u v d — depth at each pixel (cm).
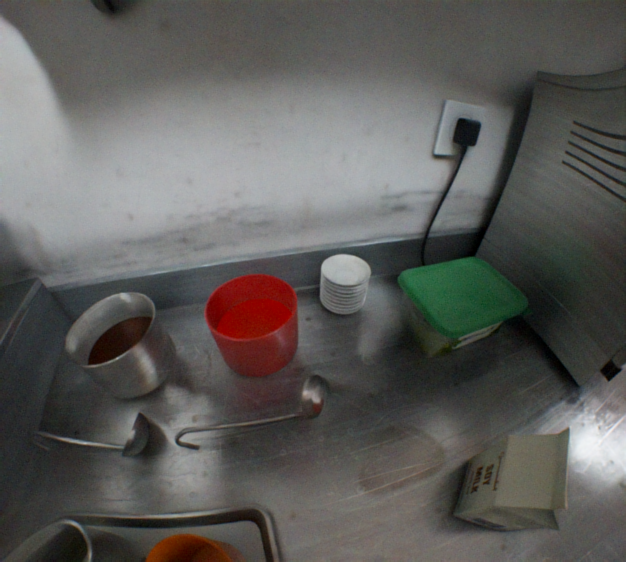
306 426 28.4
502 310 30.8
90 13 15.7
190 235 36.5
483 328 32.5
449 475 23.8
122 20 16.9
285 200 36.9
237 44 22.7
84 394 29.1
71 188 26.9
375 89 29.4
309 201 38.0
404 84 29.5
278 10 21.0
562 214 29.7
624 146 18.1
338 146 33.5
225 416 28.9
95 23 16.2
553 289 33.2
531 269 36.8
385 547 18.9
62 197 27.1
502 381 32.2
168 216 33.7
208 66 23.5
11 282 30.9
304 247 42.3
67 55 17.1
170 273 37.6
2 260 28.1
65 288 33.7
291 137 31.2
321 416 29.3
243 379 32.8
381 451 26.2
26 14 15.0
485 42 26.0
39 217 27.3
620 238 21.0
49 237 29.6
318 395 30.9
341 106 30.0
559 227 30.6
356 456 25.9
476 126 32.2
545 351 35.6
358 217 42.0
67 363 32.3
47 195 26.1
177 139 27.8
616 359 22.5
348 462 25.4
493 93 31.9
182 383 31.9
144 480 22.5
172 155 28.8
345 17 22.8
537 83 26.1
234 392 31.3
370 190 39.2
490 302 32.3
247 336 33.0
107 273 36.4
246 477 24.0
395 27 24.2
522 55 27.3
